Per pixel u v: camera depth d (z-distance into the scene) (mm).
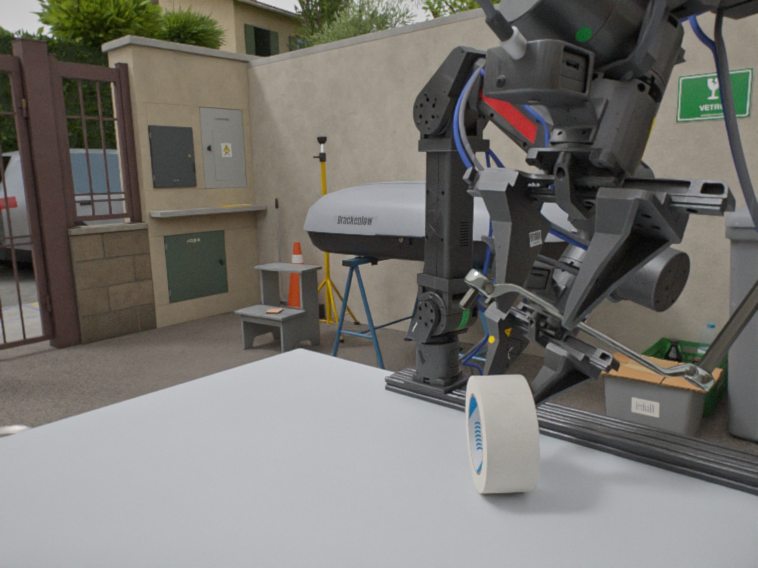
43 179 3693
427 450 697
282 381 948
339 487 619
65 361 3586
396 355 3521
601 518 551
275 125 4597
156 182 4208
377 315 4202
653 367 348
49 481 649
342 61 4064
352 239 3035
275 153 4645
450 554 505
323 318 4496
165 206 4296
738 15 433
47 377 3297
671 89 2787
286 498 601
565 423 711
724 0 388
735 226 2133
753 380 2219
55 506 598
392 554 507
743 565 481
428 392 840
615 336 3131
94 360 3590
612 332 3138
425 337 814
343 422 783
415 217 2756
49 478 655
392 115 3858
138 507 592
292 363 1038
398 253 2876
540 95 320
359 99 4017
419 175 3790
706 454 625
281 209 4697
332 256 4406
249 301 4945
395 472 647
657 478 619
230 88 4617
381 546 519
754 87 2578
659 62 363
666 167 2851
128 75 4077
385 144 3930
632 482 613
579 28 348
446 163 760
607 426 705
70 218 3874
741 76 2601
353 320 4363
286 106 4486
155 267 4281
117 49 4120
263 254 4925
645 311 3013
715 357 346
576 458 667
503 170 396
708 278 2805
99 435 764
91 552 522
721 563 484
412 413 806
